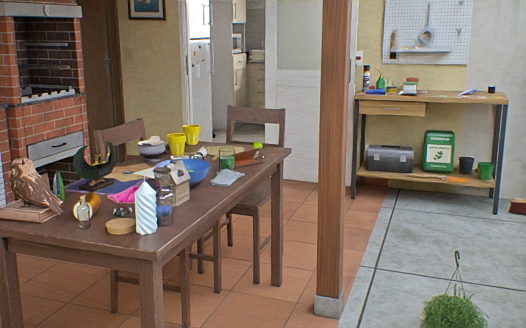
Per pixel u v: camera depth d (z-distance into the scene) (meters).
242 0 7.693
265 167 2.556
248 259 3.442
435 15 4.546
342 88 2.496
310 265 3.356
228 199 2.116
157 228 1.782
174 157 2.686
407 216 4.230
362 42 4.814
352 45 4.718
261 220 4.138
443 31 4.550
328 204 2.638
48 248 1.815
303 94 5.003
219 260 2.969
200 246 3.204
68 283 3.146
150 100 5.690
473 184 4.283
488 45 4.477
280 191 2.958
